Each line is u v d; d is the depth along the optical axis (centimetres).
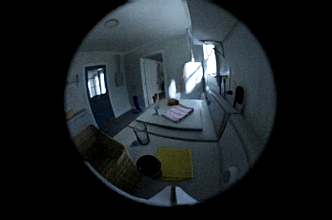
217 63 60.3
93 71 247.9
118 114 248.7
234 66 31.2
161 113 61.9
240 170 5.6
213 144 28.8
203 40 43.4
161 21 97.0
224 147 20.2
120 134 38.9
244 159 6.7
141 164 12.8
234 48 24.9
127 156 12.3
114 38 110.1
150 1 32.4
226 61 41.3
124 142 32.8
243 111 24.6
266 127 7.2
